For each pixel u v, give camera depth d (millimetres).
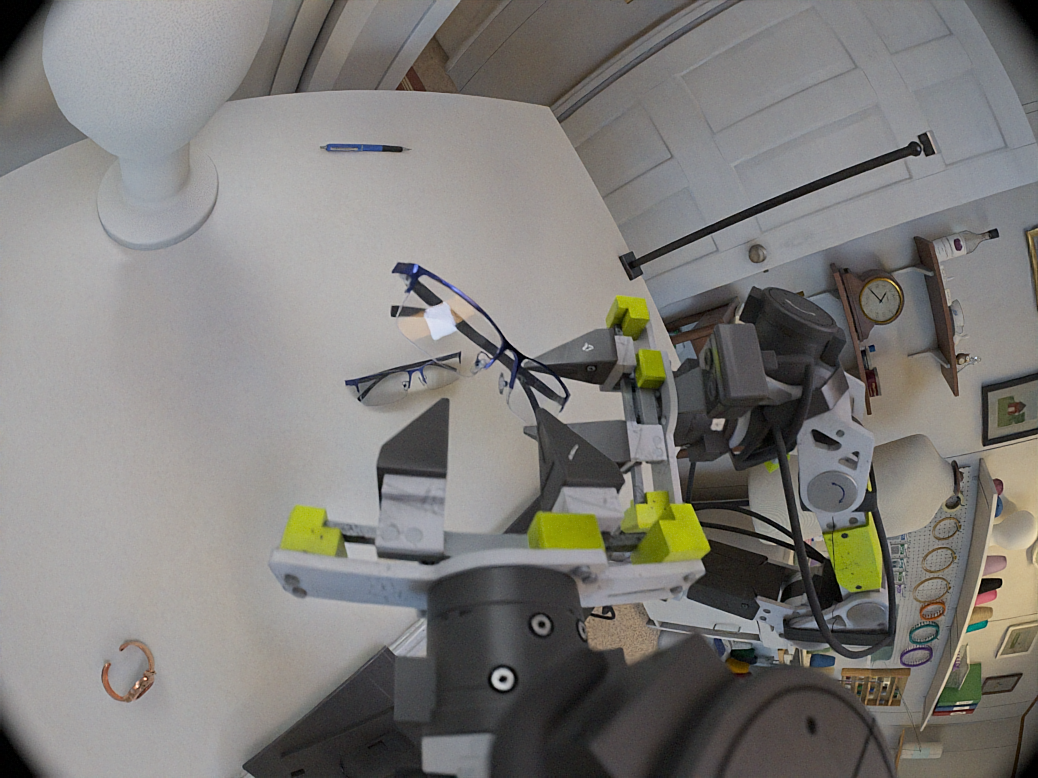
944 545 1057
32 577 130
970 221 664
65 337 190
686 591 366
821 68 697
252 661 255
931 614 1146
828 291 1126
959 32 319
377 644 341
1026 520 664
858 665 1588
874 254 962
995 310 700
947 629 1101
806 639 271
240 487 293
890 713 1478
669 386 237
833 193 870
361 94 447
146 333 250
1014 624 771
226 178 313
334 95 416
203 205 281
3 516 120
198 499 264
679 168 1152
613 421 225
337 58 534
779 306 203
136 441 233
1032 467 691
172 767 156
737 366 178
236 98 509
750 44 790
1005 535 732
